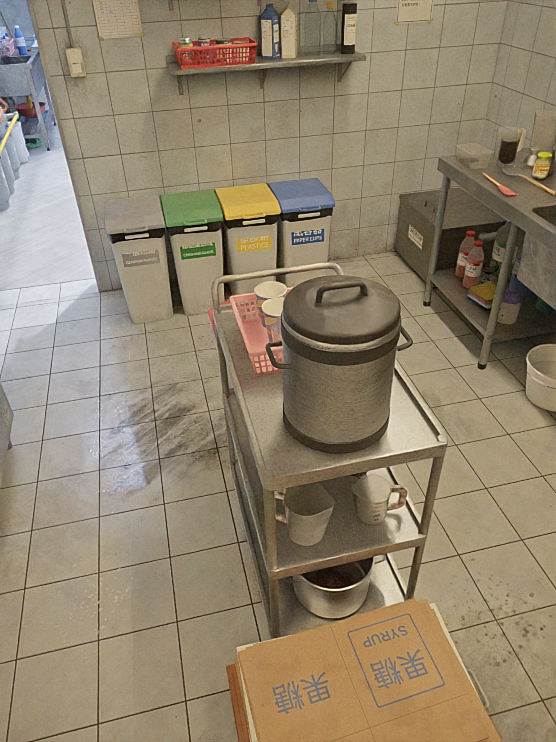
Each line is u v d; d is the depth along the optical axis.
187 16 2.837
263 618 1.861
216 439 2.524
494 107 3.414
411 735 1.303
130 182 3.247
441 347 3.025
